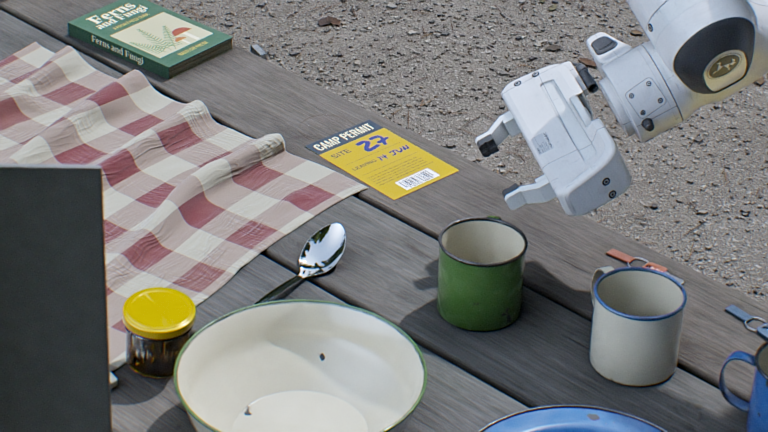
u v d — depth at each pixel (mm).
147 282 2033
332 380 1882
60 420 566
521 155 3801
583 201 1936
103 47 2480
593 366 1935
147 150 2248
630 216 3632
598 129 1958
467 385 1905
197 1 4339
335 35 4224
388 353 1866
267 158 2253
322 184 2218
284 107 2373
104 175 2190
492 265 1945
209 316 1986
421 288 2047
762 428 1825
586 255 2117
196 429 1757
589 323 2005
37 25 2540
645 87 1971
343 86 4021
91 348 555
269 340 1891
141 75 2378
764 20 1955
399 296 2033
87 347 555
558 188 1933
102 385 561
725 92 1990
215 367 1854
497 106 3979
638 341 1888
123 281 2031
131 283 2030
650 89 1971
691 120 3964
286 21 4272
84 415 565
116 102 2329
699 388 1917
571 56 4187
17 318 549
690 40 1885
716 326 2011
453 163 2275
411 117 3923
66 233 537
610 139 1943
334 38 4211
